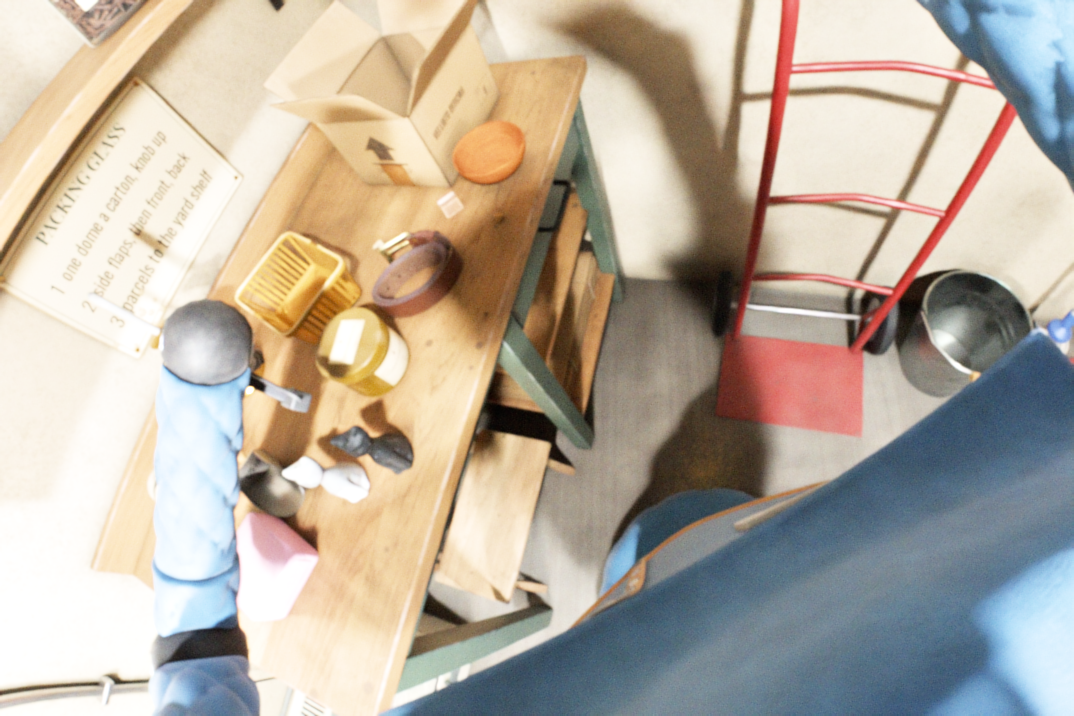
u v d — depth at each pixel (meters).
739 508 0.435
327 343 0.598
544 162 0.738
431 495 0.552
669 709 0.097
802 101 0.839
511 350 0.754
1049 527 0.069
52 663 0.498
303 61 0.701
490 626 0.855
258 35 0.738
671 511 1.097
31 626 0.477
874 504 0.134
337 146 0.755
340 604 0.523
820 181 1.004
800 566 0.128
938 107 0.742
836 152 0.920
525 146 0.706
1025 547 0.068
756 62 0.796
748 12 0.716
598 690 0.132
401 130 0.670
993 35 0.155
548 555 1.297
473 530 1.134
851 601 0.090
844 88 0.784
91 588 0.571
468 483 1.189
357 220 0.805
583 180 1.075
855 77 0.756
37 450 0.504
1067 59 0.131
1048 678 0.051
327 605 0.527
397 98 0.862
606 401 1.445
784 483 1.206
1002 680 0.054
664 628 0.136
